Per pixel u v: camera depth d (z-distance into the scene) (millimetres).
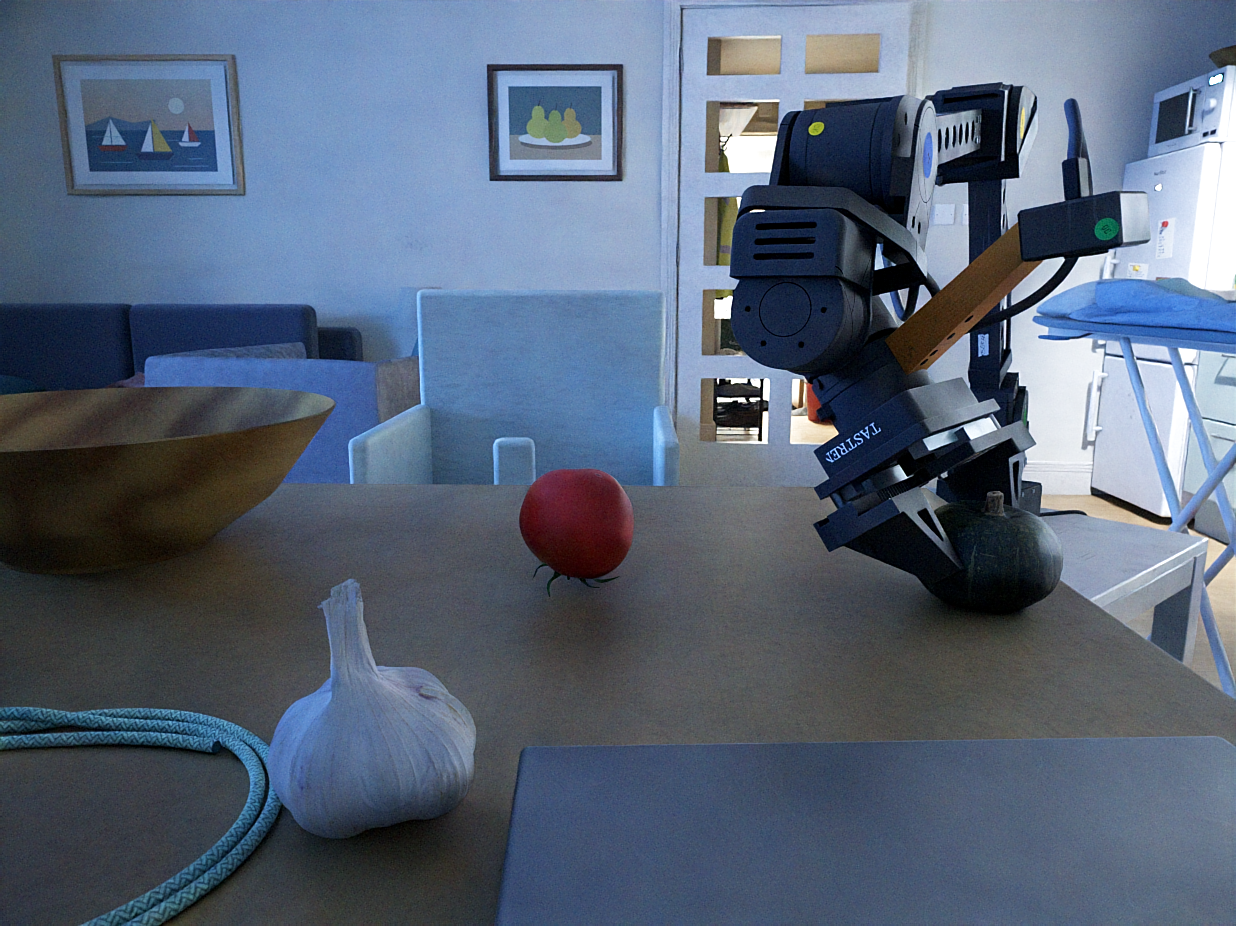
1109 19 3634
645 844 222
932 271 3837
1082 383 3917
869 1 3622
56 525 454
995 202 903
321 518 628
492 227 3834
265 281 3894
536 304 1199
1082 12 3631
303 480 2269
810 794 244
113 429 652
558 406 1225
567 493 452
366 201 3822
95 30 3710
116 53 3726
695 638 414
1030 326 3874
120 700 350
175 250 3875
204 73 3724
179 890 236
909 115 473
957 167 803
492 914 231
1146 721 335
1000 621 436
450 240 3847
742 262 426
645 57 3693
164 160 3794
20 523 448
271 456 514
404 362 2308
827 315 415
